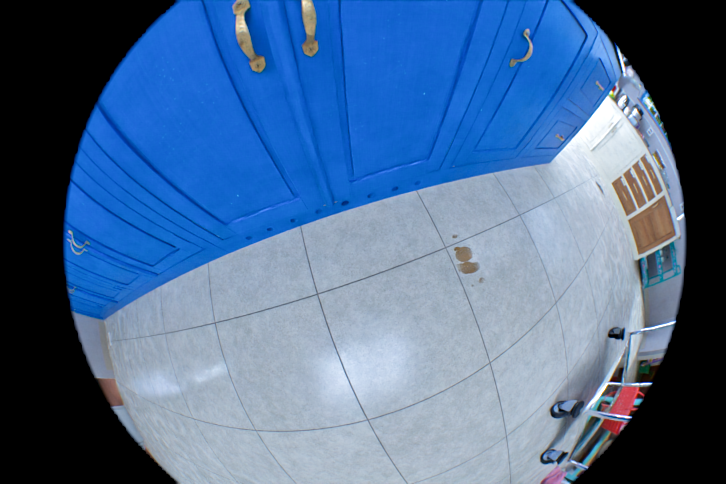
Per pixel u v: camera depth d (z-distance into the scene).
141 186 0.133
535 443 0.223
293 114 0.196
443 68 0.199
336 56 0.149
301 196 0.386
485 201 0.589
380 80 0.201
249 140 0.209
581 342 0.384
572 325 0.419
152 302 0.384
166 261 0.336
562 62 0.123
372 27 0.118
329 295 0.466
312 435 0.312
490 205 0.584
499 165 0.598
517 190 0.623
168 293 0.414
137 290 0.324
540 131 0.418
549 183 0.669
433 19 0.111
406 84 0.219
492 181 0.627
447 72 0.207
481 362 0.404
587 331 0.398
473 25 0.115
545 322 0.435
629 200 0.541
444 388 0.381
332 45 0.132
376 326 0.443
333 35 0.119
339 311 0.453
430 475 0.242
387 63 0.176
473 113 0.316
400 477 0.245
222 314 0.422
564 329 0.418
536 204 0.607
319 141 0.267
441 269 0.499
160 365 0.286
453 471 0.240
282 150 0.254
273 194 0.346
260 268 0.481
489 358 0.407
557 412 0.238
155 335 0.334
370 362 0.409
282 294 0.460
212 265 0.473
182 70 0.058
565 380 0.331
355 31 0.119
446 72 0.207
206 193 0.253
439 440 0.310
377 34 0.129
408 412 0.355
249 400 0.332
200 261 0.442
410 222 0.546
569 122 0.367
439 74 0.210
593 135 0.766
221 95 0.124
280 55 0.111
